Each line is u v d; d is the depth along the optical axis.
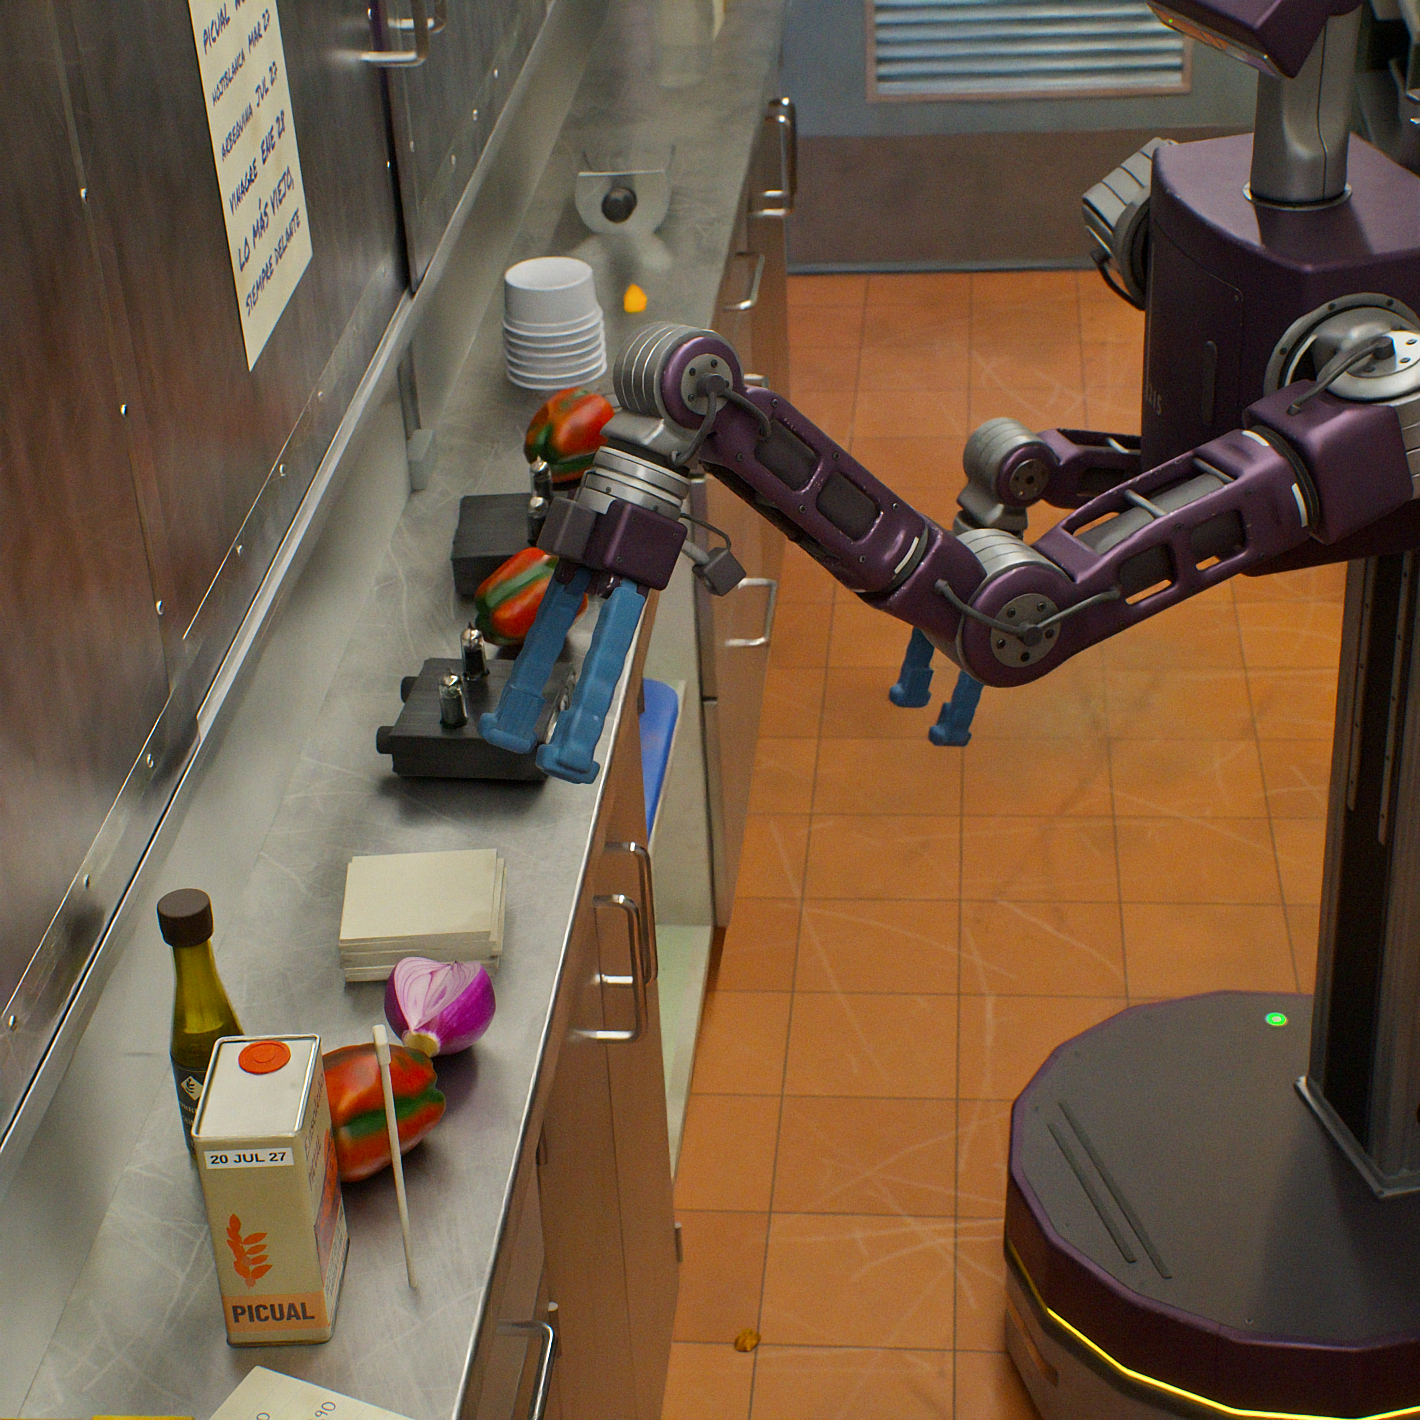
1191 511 1.890
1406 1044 2.473
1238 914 3.399
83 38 1.566
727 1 3.791
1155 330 2.210
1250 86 5.069
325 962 1.852
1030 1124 2.663
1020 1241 2.606
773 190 3.858
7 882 1.410
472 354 2.759
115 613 1.580
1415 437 1.923
